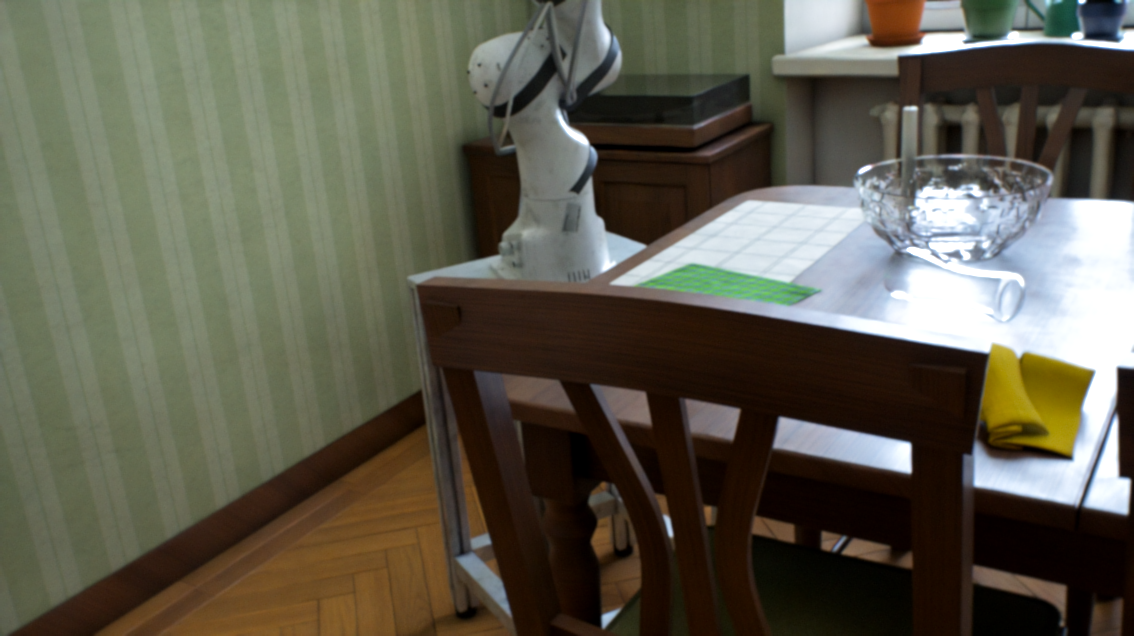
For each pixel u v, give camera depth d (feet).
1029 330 3.797
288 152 7.792
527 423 3.886
